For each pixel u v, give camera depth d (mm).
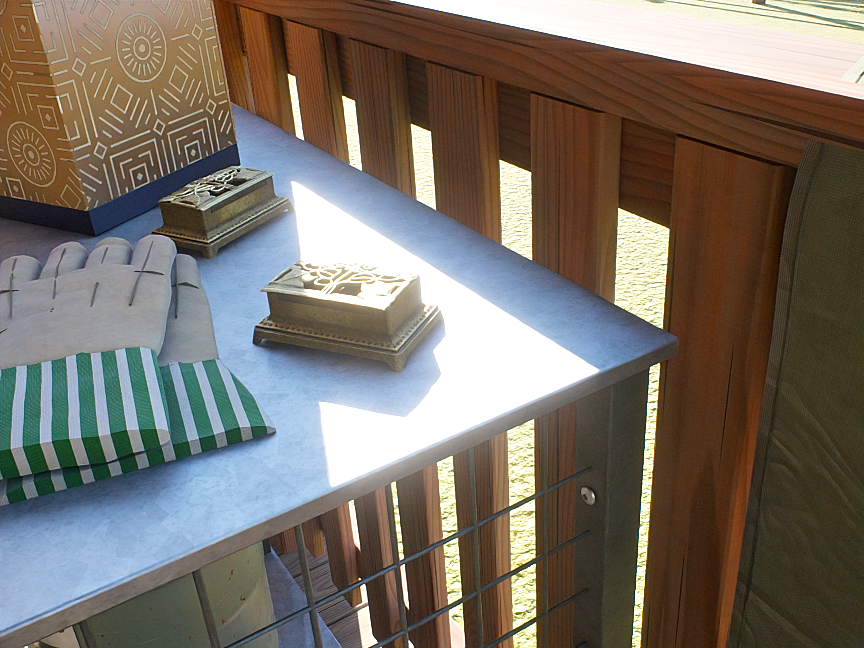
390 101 738
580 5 604
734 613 542
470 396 443
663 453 572
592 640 596
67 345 460
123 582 346
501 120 646
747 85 423
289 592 1428
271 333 494
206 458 411
